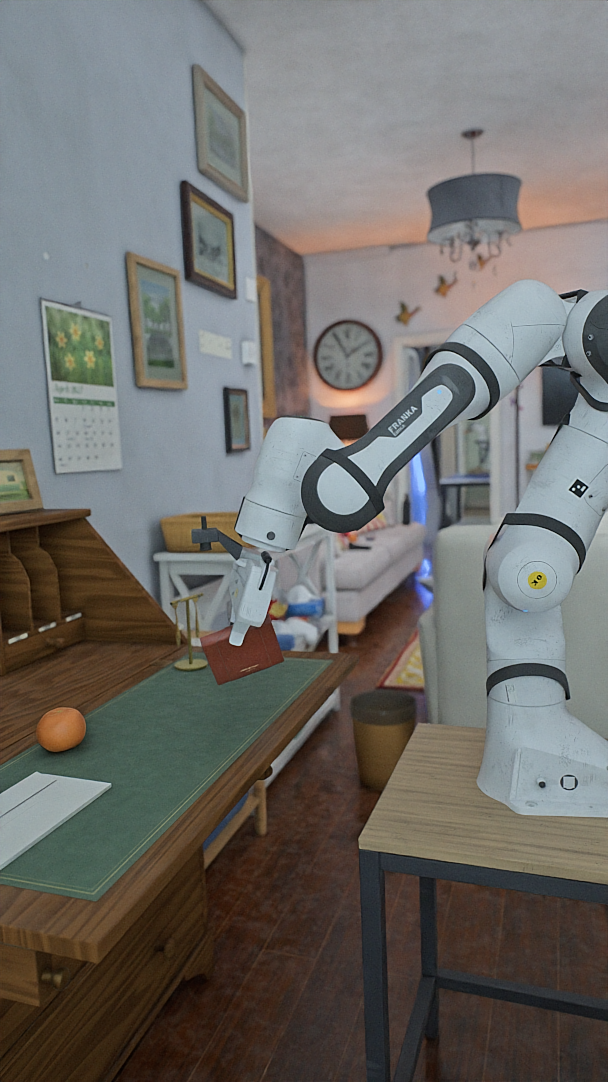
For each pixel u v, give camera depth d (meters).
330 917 1.817
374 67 3.178
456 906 1.838
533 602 0.965
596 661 2.103
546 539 0.971
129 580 1.558
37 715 1.152
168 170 2.427
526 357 0.949
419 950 1.686
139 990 1.363
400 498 6.349
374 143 3.988
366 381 6.227
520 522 1.003
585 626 2.101
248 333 3.056
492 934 1.729
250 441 3.001
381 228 5.583
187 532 2.266
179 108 2.497
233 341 2.915
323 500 0.904
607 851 0.933
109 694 1.238
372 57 3.095
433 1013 1.426
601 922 1.755
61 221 1.903
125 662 1.423
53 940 0.624
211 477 2.730
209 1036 1.465
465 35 2.957
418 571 5.992
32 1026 1.085
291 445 0.991
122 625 1.578
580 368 0.984
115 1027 1.289
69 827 0.802
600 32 2.978
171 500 2.447
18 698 1.237
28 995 0.641
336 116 3.639
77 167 1.967
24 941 0.634
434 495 7.988
